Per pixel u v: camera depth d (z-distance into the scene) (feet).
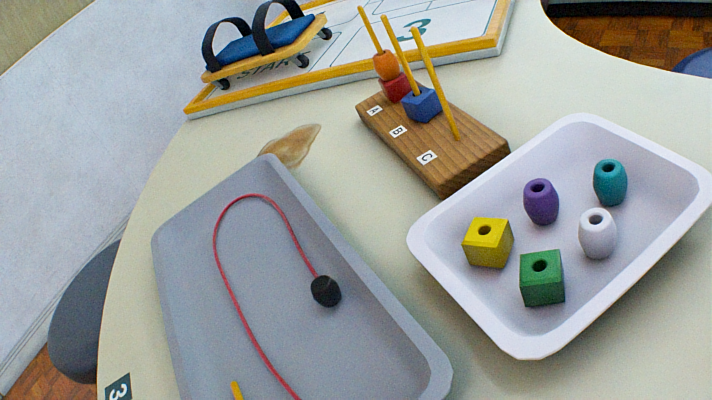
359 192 1.534
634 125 1.250
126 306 1.593
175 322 1.310
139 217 2.072
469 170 1.325
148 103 7.401
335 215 1.496
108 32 6.677
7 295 5.840
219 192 1.785
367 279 1.140
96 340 2.331
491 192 1.187
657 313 0.841
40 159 6.137
